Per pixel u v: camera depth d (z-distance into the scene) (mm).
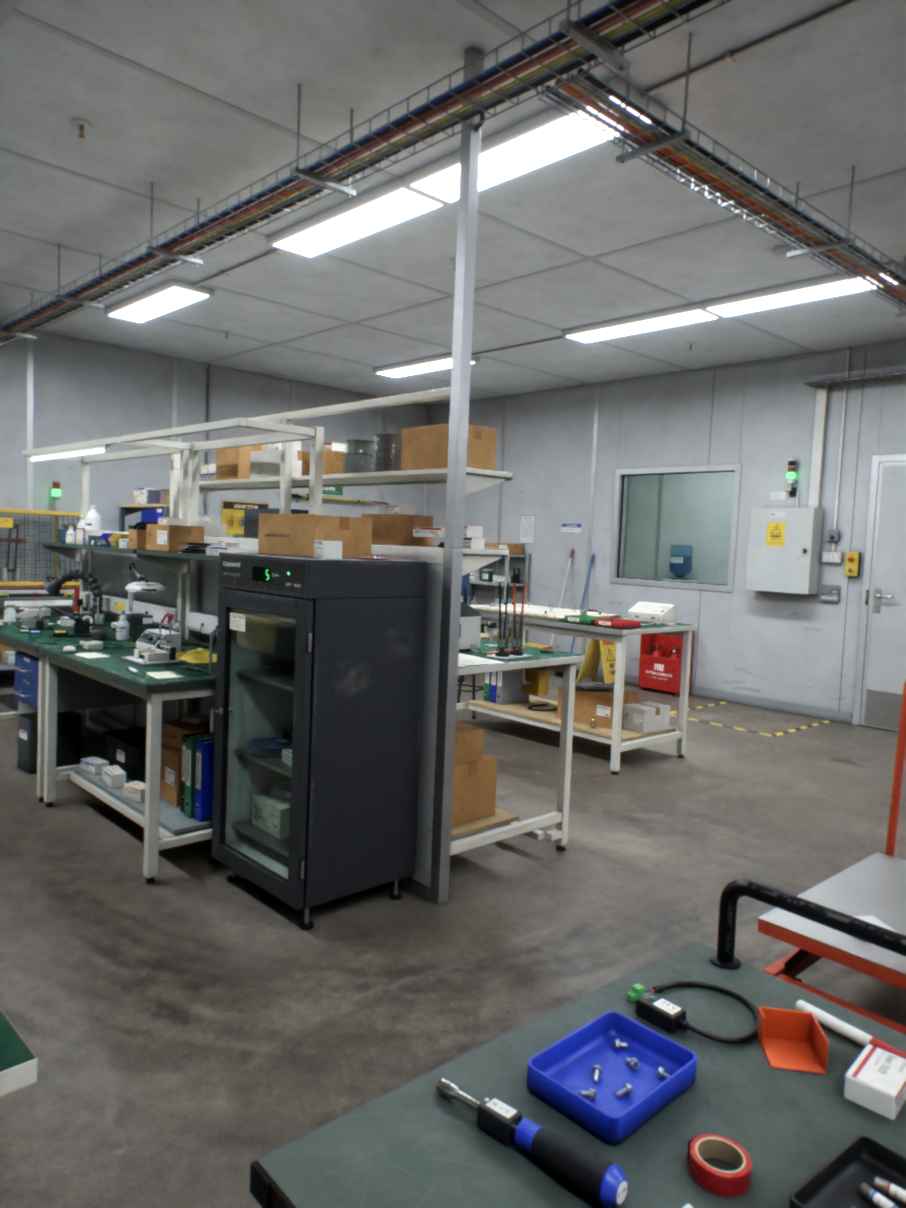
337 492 9631
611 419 8464
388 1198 704
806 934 2215
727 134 3422
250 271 5425
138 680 3146
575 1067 880
